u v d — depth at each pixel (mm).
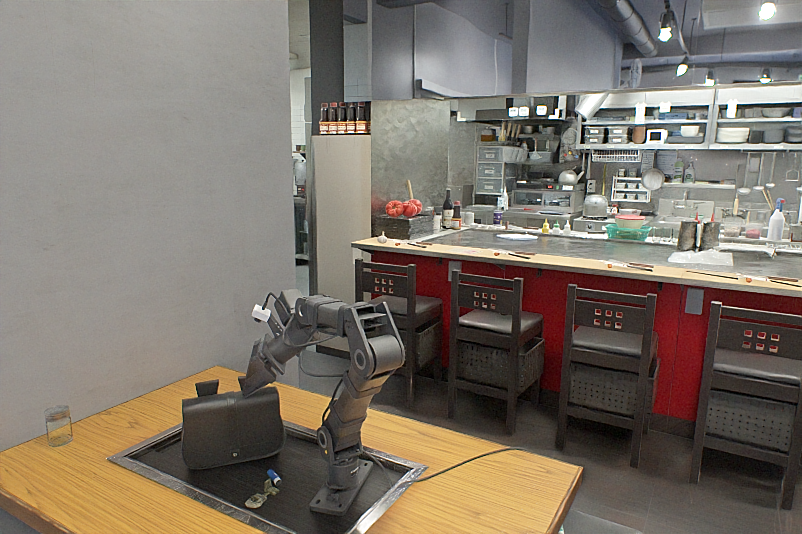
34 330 1324
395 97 3244
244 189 1849
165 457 1290
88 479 1176
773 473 2490
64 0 1300
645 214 5171
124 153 1471
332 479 1154
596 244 3414
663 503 2265
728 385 2271
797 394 2151
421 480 1179
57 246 1349
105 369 1492
